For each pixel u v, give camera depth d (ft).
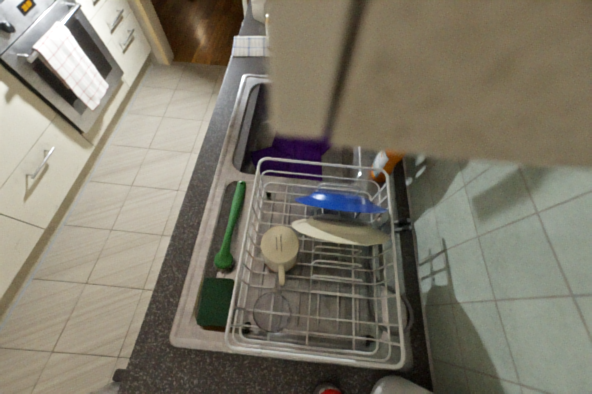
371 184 2.195
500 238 1.169
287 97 0.219
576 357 0.845
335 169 2.937
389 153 1.866
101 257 4.770
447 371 1.443
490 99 0.194
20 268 4.365
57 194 4.631
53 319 4.282
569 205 0.905
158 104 6.650
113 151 5.906
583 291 0.841
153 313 1.685
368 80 0.189
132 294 4.488
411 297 1.780
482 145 0.240
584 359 0.823
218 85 7.053
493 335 1.159
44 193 4.404
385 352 1.613
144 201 5.336
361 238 1.376
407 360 1.594
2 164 3.784
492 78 0.179
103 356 4.059
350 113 0.221
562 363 0.883
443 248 1.590
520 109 0.200
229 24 8.433
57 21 4.263
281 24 0.165
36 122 4.176
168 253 1.874
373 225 2.041
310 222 1.562
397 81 0.188
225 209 2.053
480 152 0.250
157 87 6.944
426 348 1.638
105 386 3.625
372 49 0.168
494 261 1.189
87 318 4.297
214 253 1.885
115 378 3.814
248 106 2.596
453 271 1.471
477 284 1.279
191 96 6.822
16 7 3.692
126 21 5.919
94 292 4.486
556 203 0.947
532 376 0.977
